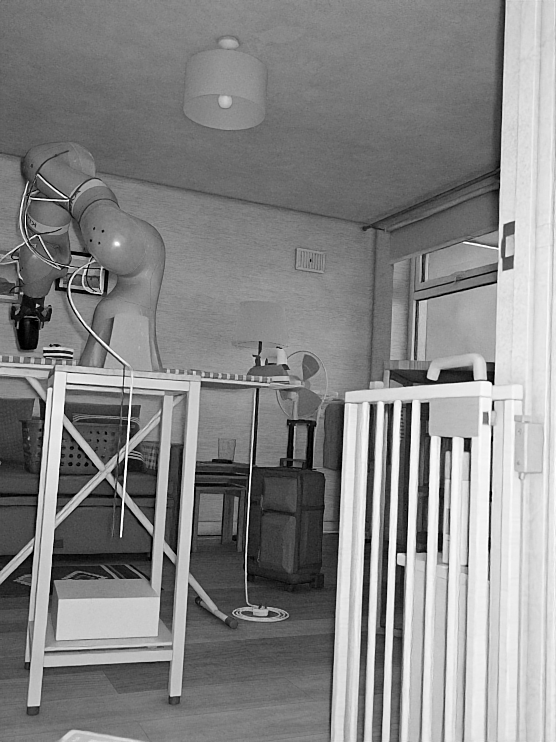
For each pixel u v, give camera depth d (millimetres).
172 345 4890
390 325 5323
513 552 1045
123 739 921
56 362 2418
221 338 5037
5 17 2995
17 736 1639
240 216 5151
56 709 1802
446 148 4074
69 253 2520
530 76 1126
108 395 4694
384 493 2688
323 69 3272
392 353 5300
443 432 1118
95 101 3719
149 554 3853
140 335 1950
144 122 3941
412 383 3245
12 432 4154
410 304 5362
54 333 4578
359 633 1401
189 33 3036
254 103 3186
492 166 4303
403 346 5343
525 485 1065
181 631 1885
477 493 1031
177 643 1880
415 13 2811
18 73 3468
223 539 4528
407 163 4322
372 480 5364
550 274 1075
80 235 4681
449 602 1078
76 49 3216
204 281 5011
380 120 3761
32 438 3668
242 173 4633
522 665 1043
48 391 2144
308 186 4809
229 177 4718
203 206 5040
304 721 1806
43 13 2950
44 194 2341
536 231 1102
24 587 3071
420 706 1429
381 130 3882
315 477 3371
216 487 4261
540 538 1044
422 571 1442
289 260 5291
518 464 1044
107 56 3261
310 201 5113
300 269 5307
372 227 5444
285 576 3287
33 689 1761
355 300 5501
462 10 2777
